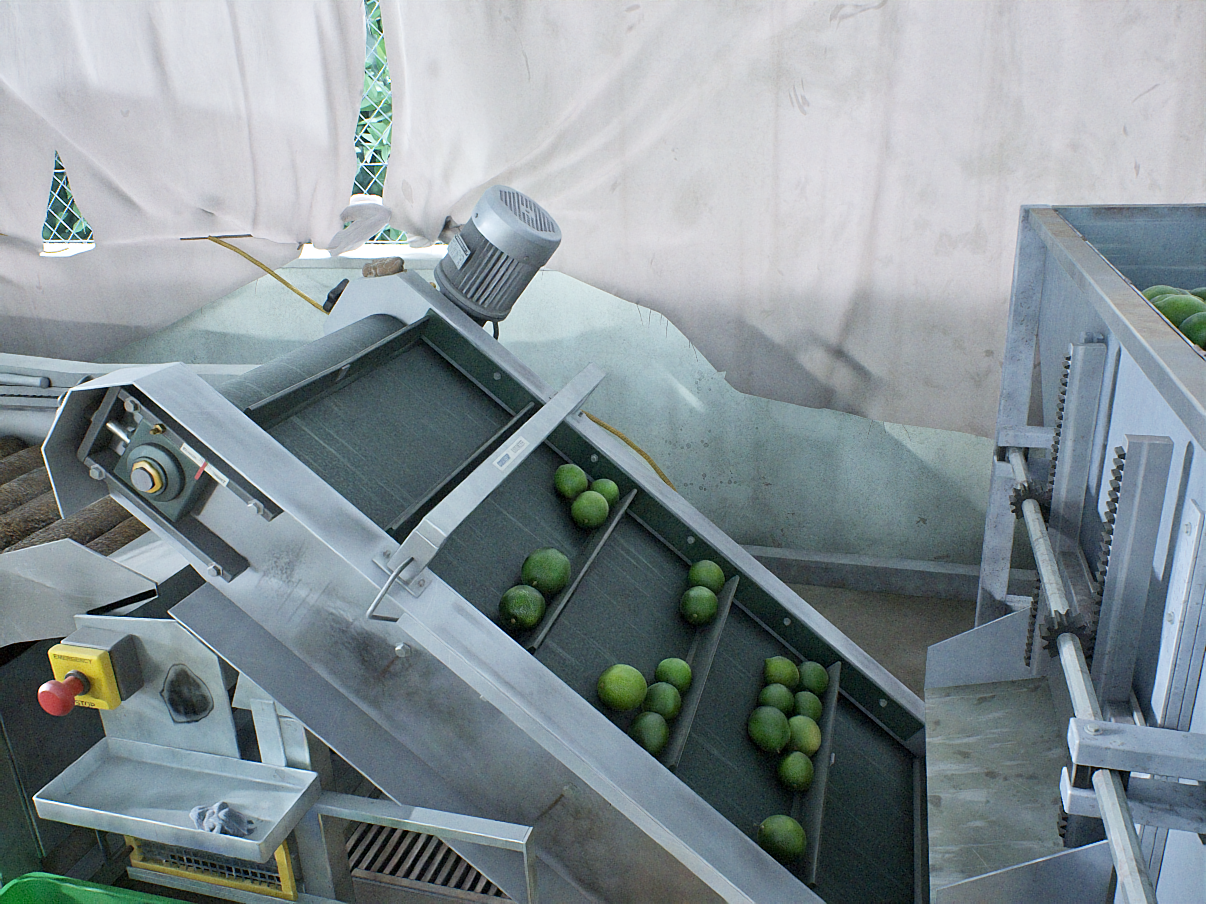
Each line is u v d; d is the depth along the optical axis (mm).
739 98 2088
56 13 2472
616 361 2471
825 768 1224
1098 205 1704
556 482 1365
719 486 2514
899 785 1388
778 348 2299
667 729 1083
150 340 2861
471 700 1067
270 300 2696
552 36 2128
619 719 1118
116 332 2815
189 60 2412
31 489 1824
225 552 1074
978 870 1088
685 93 2096
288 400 1117
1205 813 729
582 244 2298
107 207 2654
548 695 997
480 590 1130
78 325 2825
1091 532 1219
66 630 1151
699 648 1295
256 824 1035
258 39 2330
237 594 1108
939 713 1368
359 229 2509
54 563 1116
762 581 1462
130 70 2458
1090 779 765
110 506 1700
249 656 1075
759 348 2313
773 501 2487
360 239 2544
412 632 967
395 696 1096
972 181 2018
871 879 1194
